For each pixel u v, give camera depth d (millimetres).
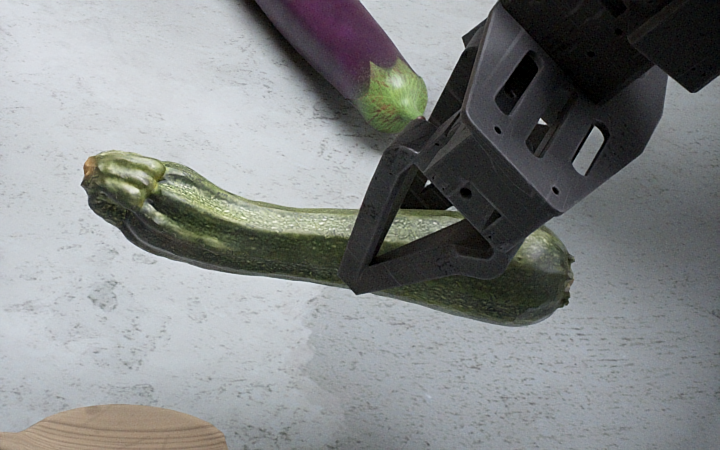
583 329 823
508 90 612
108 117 905
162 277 811
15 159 866
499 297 667
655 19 564
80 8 983
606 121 608
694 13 559
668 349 820
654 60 571
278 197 871
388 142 922
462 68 671
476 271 616
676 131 968
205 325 789
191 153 890
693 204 916
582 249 872
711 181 935
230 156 893
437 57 995
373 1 1034
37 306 783
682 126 973
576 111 600
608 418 777
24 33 956
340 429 748
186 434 726
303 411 754
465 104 563
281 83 952
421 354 793
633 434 771
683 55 568
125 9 989
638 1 565
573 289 846
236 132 910
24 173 858
